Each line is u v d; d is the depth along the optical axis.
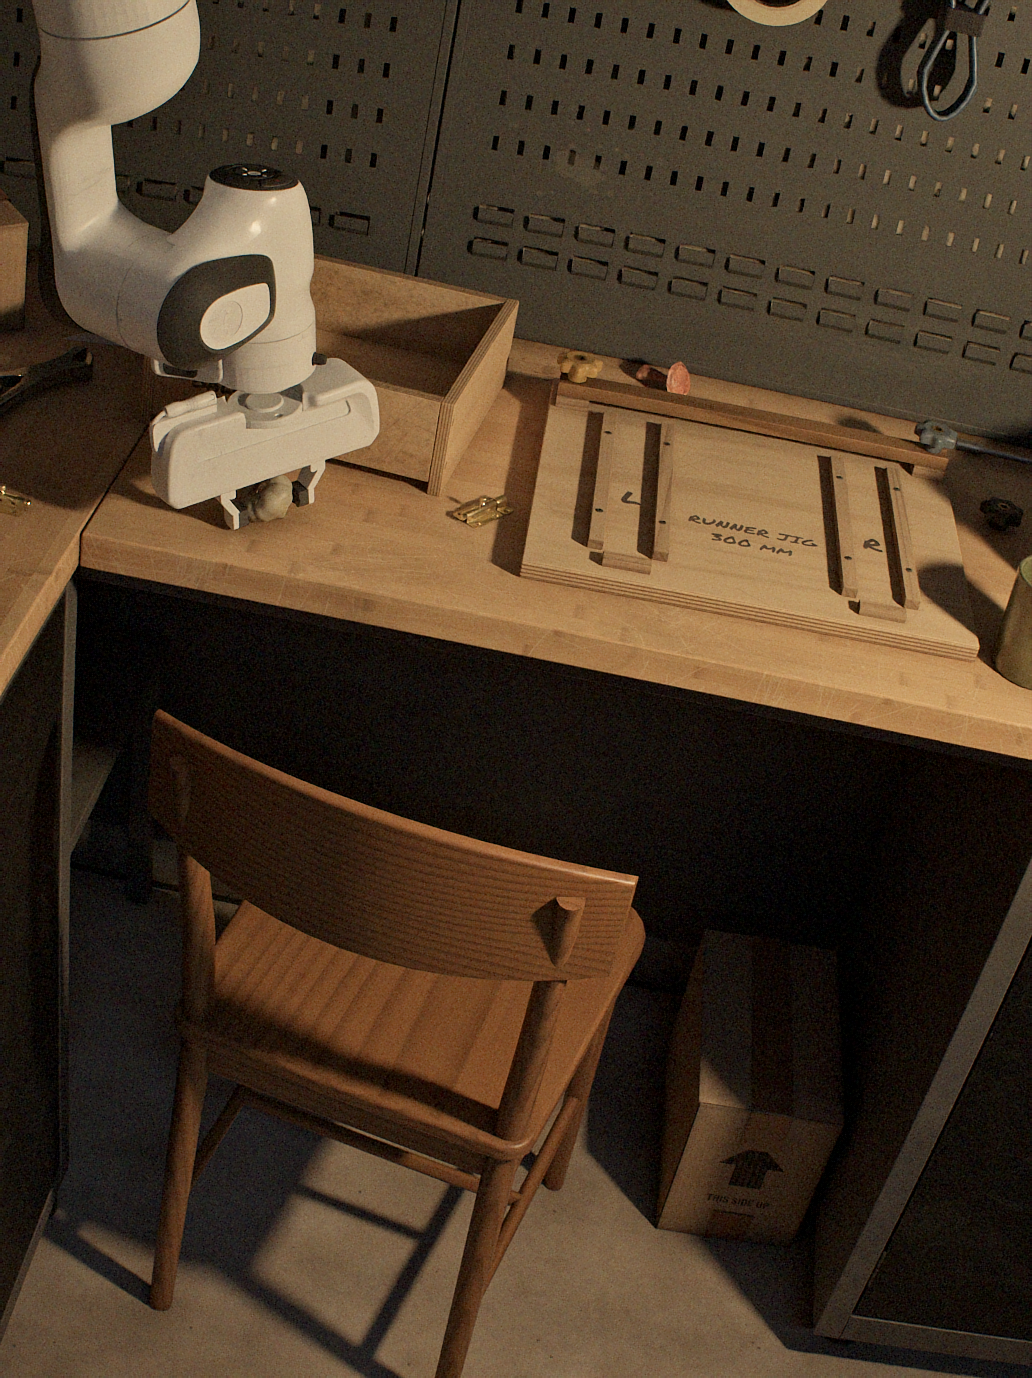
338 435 1.619
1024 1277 2.017
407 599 1.589
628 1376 2.098
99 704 2.258
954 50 1.778
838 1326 2.097
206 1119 2.311
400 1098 1.797
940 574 1.729
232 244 1.411
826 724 1.660
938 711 1.587
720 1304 2.202
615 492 1.751
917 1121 1.887
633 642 1.589
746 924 2.532
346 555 1.626
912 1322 2.083
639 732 2.374
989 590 1.757
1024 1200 1.942
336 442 1.622
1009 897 1.721
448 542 1.669
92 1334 2.024
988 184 1.854
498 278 1.983
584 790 2.436
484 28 1.827
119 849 2.616
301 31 1.850
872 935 2.315
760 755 2.371
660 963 2.612
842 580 1.672
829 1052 2.240
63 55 1.227
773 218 1.907
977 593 1.749
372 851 1.539
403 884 1.550
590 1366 2.102
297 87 1.885
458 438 1.744
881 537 1.766
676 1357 2.130
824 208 1.974
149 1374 1.996
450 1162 1.832
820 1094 2.182
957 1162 1.919
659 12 1.797
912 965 2.059
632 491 1.757
